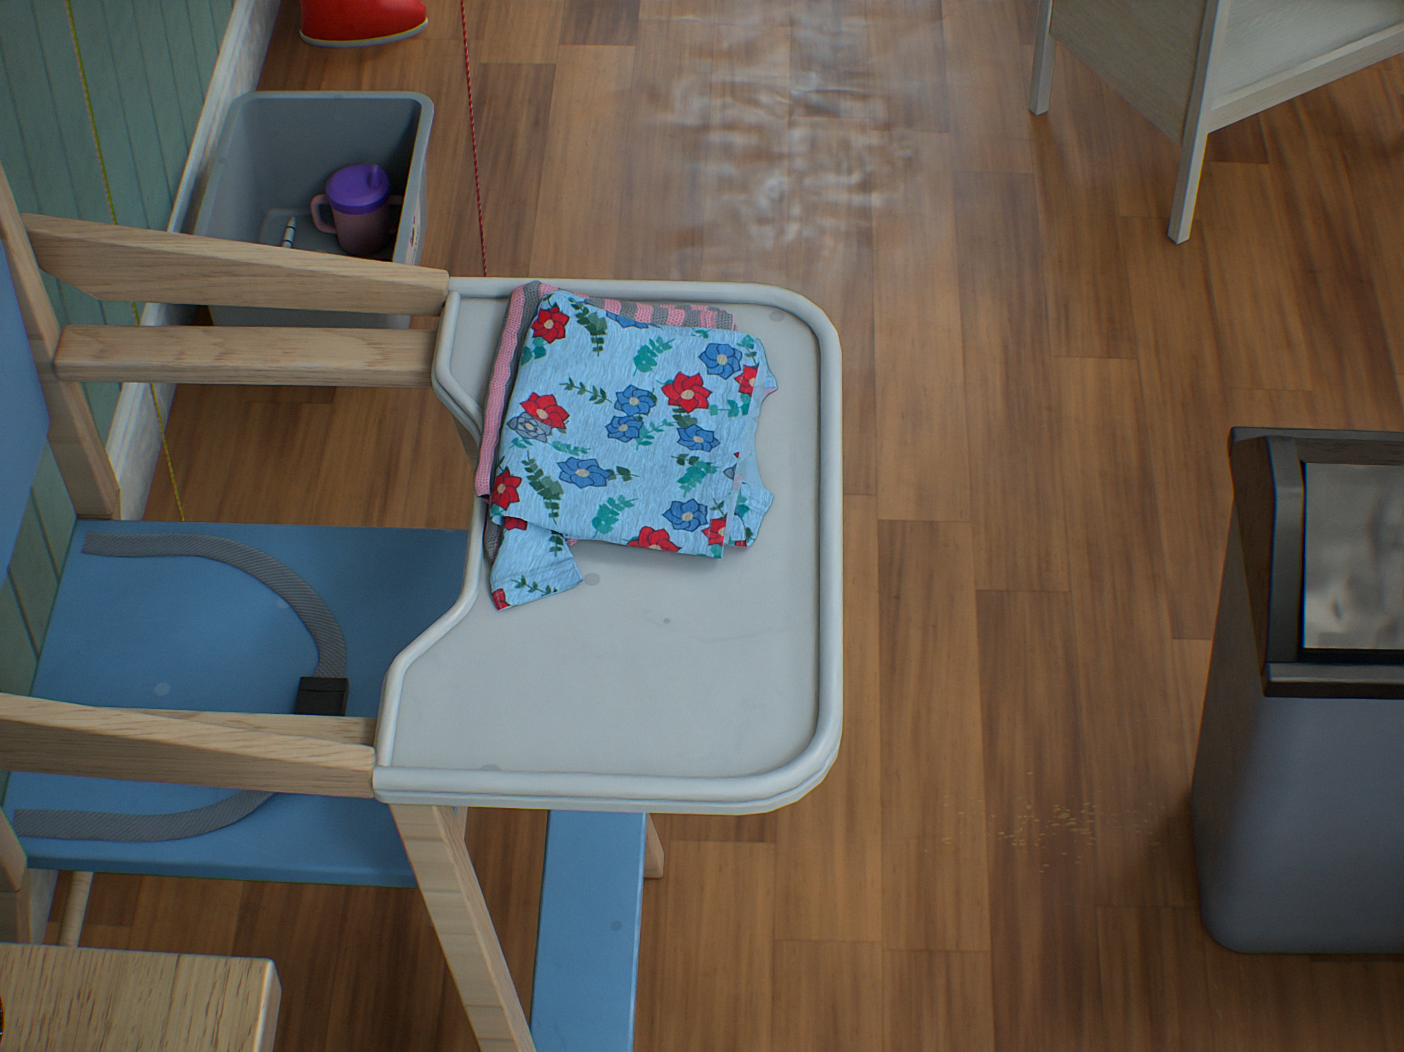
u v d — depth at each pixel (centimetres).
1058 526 248.9
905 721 232.3
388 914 217.8
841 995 212.0
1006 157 288.7
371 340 162.4
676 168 287.3
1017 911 217.7
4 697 133.5
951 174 286.5
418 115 271.0
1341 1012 209.7
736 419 154.6
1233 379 263.3
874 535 248.2
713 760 137.3
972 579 244.2
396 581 169.8
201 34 274.3
